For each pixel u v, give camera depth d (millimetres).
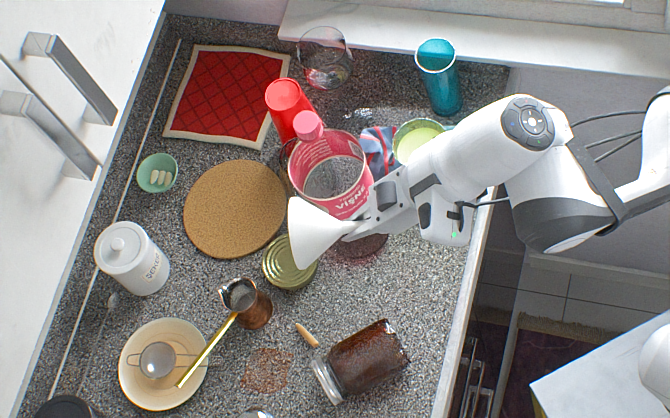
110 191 1763
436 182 1239
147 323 1676
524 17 1660
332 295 1647
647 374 1319
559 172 1234
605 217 1247
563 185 1230
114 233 1654
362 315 1623
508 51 1646
